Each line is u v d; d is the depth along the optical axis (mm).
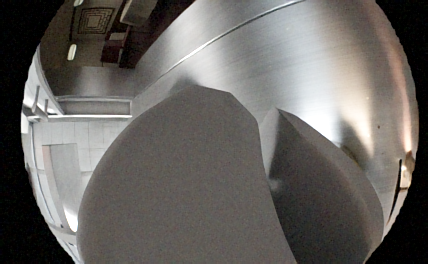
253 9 278
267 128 71
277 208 55
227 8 329
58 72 490
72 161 418
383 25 87
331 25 178
